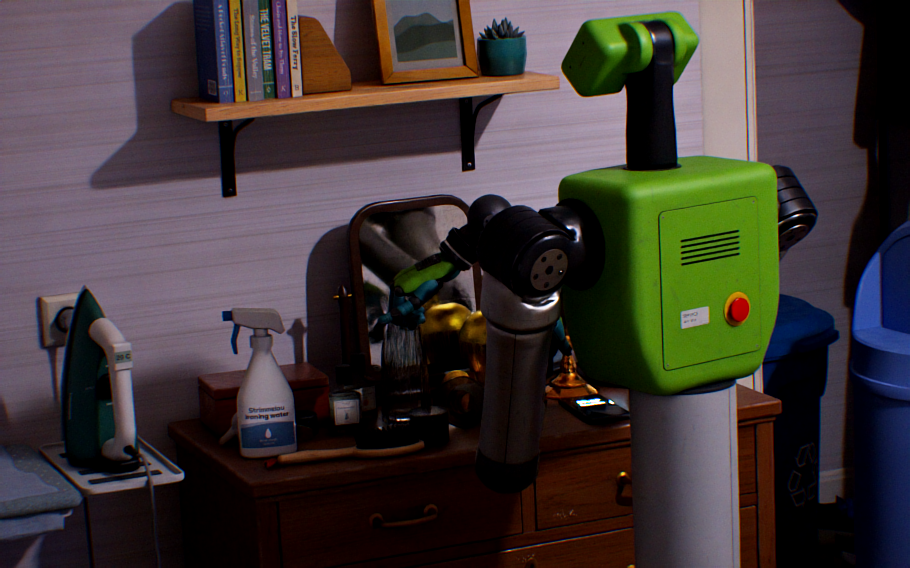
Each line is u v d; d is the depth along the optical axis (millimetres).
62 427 3590
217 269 3843
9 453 3623
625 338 3118
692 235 3132
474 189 4006
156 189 3778
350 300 3947
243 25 3643
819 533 5817
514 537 3635
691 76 4141
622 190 3076
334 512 3503
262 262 3872
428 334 3903
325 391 3746
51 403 3765
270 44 3673
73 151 3713
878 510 4411
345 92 3728
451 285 3917
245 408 3549
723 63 4175
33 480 3448
